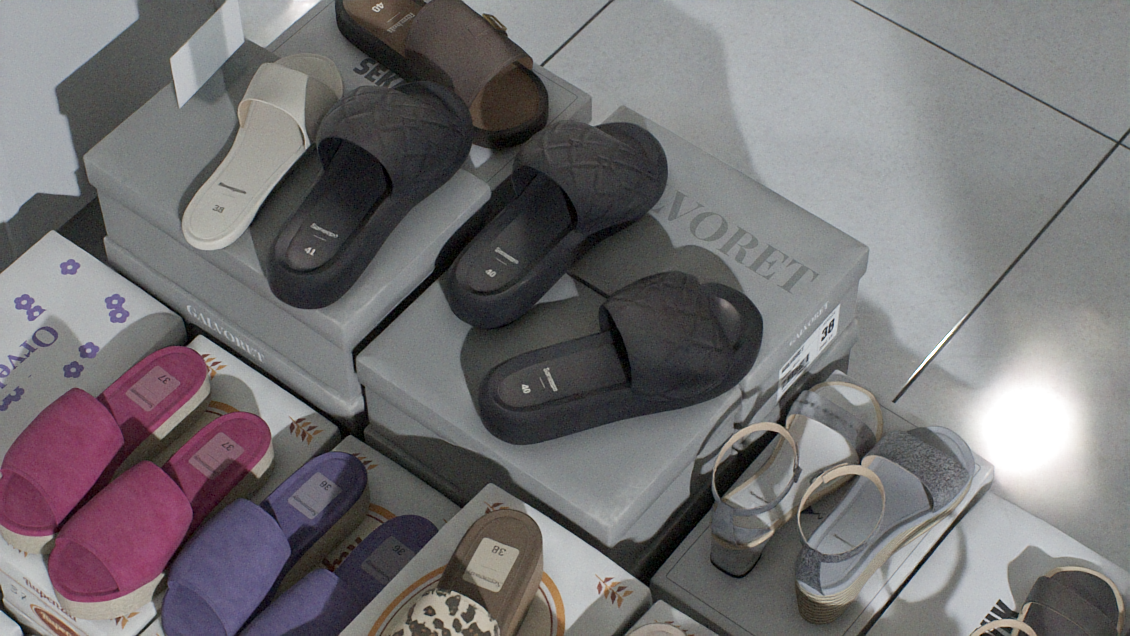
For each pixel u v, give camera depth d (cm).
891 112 303.0
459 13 257.7
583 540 234.6
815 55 308.6
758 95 304.8
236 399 252.2
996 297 286.2
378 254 242.6
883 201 294.8
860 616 236.7
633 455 233.2
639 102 304.3
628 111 258.4
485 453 235.0
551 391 232.4
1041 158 298.5
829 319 249.7
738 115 302.9
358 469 241.6
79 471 238.8
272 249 237.0
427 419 238.3
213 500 239.8
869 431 245.3
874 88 305.3
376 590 233.9
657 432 234.7
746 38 310.4
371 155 245.1
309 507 239.2
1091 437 274.7
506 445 234.0
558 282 245.3
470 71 255.5
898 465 237.9
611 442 234.1
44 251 263.2
